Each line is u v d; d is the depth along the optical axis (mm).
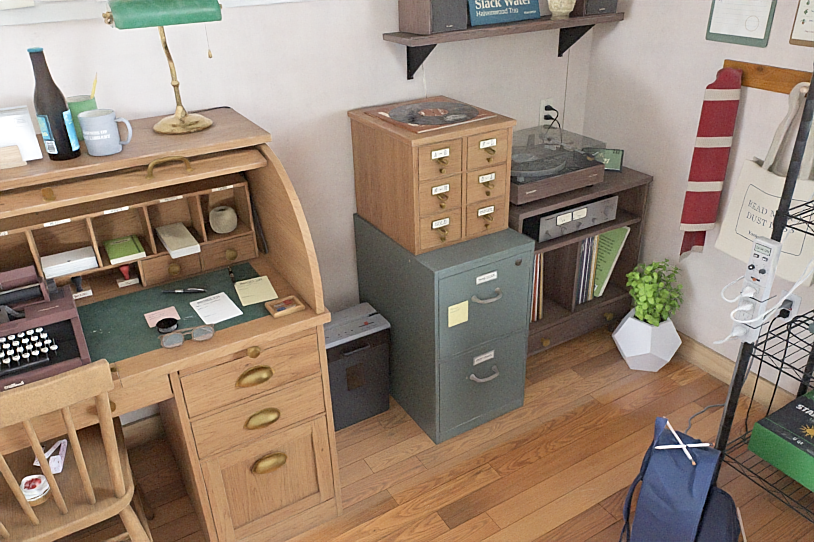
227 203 2001
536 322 2608
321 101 2202
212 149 1652
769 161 2112
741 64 2170
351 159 2350
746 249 2255
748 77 2161
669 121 2494
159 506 2092
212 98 2012
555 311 2679
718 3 2192
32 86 1755
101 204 1721
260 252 1997
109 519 2050
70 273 1709
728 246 2319
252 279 1839
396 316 2310
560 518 2006
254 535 1881
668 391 2534
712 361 2592
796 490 1875
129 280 1817
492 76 2530
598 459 2223
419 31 2126
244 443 1731
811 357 2124
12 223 1621
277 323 1631
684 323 2688
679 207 2558
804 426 1942
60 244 1796
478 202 2134
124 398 1500
